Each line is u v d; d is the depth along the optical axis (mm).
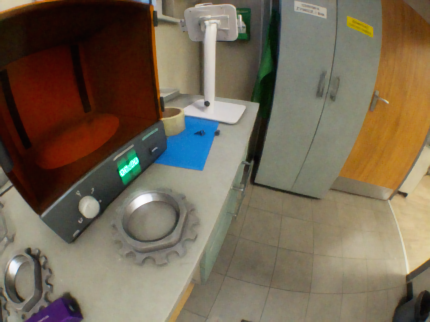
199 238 192
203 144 374
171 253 174
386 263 489
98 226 195
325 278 649
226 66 1304
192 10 353
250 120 491
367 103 617
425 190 792
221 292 713
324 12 471
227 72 1333
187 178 285
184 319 572
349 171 1110
